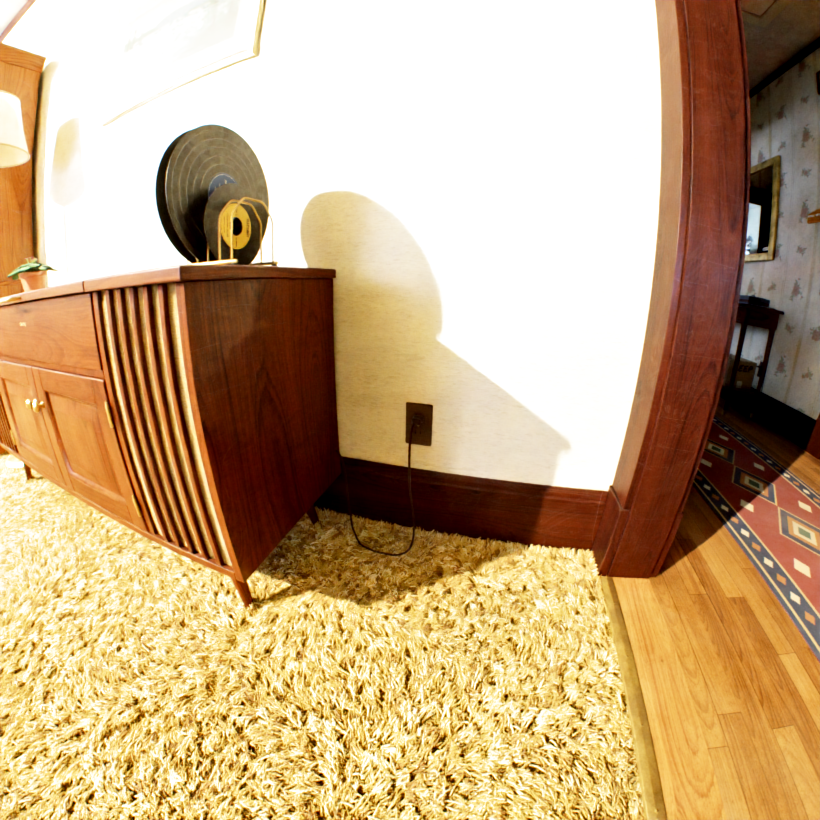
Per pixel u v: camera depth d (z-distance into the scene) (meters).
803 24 0.867
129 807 0.222
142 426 0.491
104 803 0.210
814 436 1.383
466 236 0.732
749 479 1.191
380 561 0.840
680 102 0.464
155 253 0.910
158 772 0.287
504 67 0.595
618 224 0.656
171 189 0.455
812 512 0.919
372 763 0.385
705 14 0.374
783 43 1.078
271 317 0.587
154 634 0.524
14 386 0.631
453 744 0.420
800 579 0.647
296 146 0.735
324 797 0.325
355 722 0.447
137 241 0.913
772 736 0.322
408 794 0.342
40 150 0.900
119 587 0.603
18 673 0.317
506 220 0.704
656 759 0.353
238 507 0.536
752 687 0.424
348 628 0.637
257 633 0.591
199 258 0.554
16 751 0.203
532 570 0.830
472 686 0.529
